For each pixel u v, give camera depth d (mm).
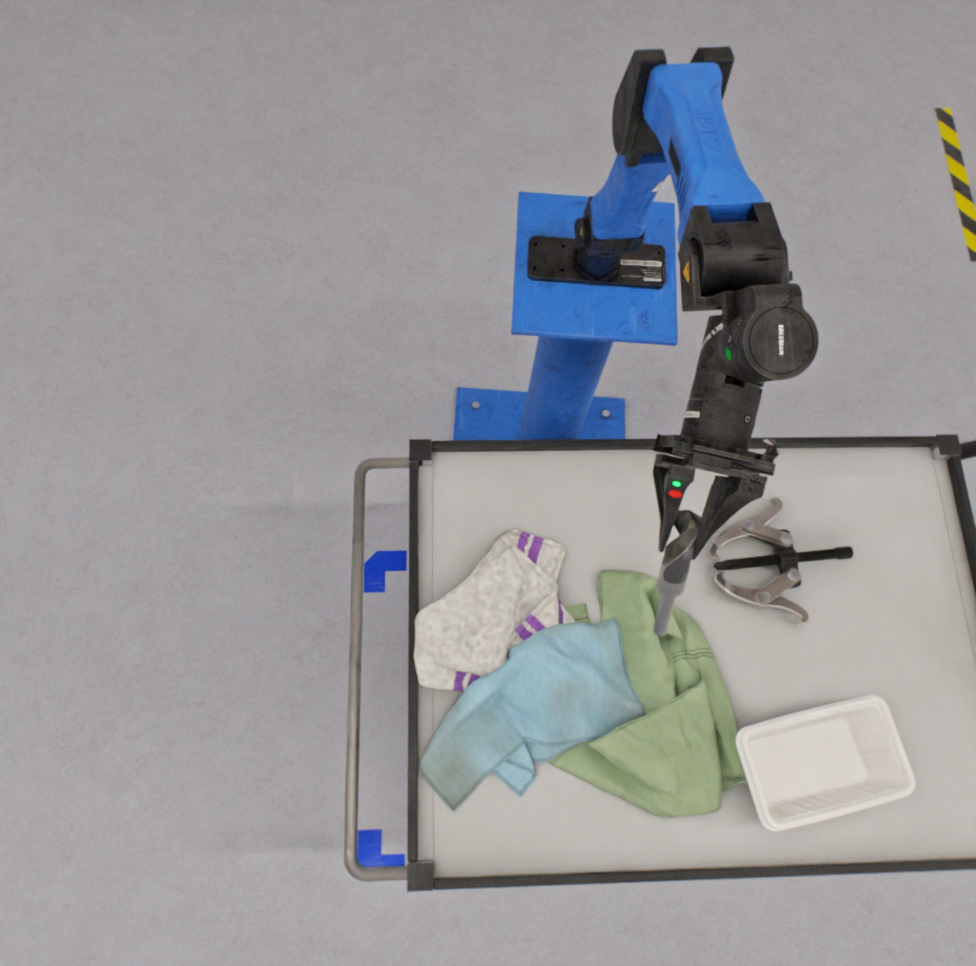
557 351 1409
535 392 1607
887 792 992
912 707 1095
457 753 1044
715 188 716
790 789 1055
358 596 1132
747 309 642
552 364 1458
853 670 1107
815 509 1178
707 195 711
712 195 711
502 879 991
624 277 1243
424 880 984
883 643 1121
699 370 713
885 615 1133
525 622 1080
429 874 986
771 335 627
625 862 1019
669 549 754
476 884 988
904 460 1208
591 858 1019
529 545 1138
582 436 2157
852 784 1058
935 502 1189
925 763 1073
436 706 1068
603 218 1070
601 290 1246
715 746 1043
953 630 1131
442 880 988
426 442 1161
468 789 1036
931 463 1208
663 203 1301
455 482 1166
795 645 1114
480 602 1083
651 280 1243
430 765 1040
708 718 1051
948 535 1174
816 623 1125
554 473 1177
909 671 1110
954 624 1133
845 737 1078
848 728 1081
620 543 1149
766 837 1036
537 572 1106
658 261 1254
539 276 1237
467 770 1041
